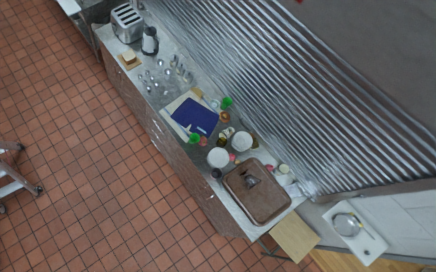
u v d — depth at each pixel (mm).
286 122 1590
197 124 1956
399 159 1139
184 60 2177
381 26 756
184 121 1962
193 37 1968
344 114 1238
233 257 2459
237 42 1588
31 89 3075
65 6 2420
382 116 1098
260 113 1748
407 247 1386
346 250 1813
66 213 2569
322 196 1651
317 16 890
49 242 2468
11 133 2864
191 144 1904
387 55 781
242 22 1475
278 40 1331
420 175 1108
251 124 1905
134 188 2676
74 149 2814
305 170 1666
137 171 2742
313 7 885
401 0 691
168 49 2215
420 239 1295
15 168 2722
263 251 2484
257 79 1605
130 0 2663
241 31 1509
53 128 2898
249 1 1357
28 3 3566
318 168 1569
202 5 1684
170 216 2583
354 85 1126
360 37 815
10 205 2583
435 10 646
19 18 3466
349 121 1240
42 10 3527
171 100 2034
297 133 1562
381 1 727
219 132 1944
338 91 1205
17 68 3178
